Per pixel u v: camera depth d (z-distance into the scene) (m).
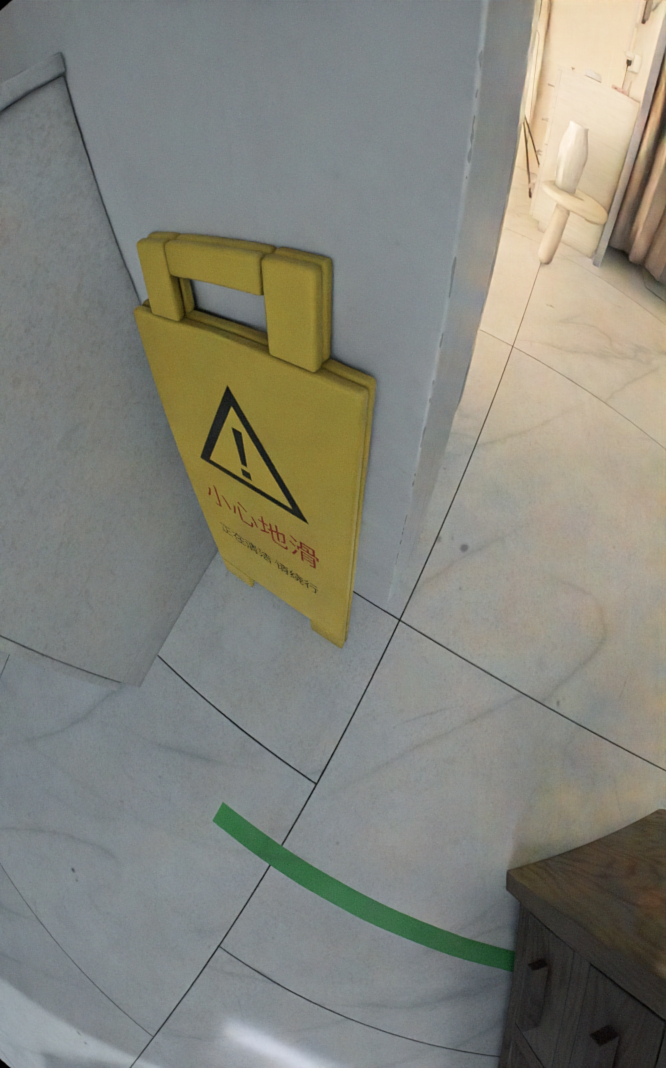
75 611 0.457
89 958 0.414
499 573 0.759
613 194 0.974
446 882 0.536
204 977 0.442
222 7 0.083
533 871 0.492
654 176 0.770
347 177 0.166
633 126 0.666
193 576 0.739
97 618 0.508
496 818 0.578
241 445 0.395
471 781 0.611
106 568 0.496
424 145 0.132
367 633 0.724
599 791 0.571
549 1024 0.223
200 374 0.344
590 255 1.282
